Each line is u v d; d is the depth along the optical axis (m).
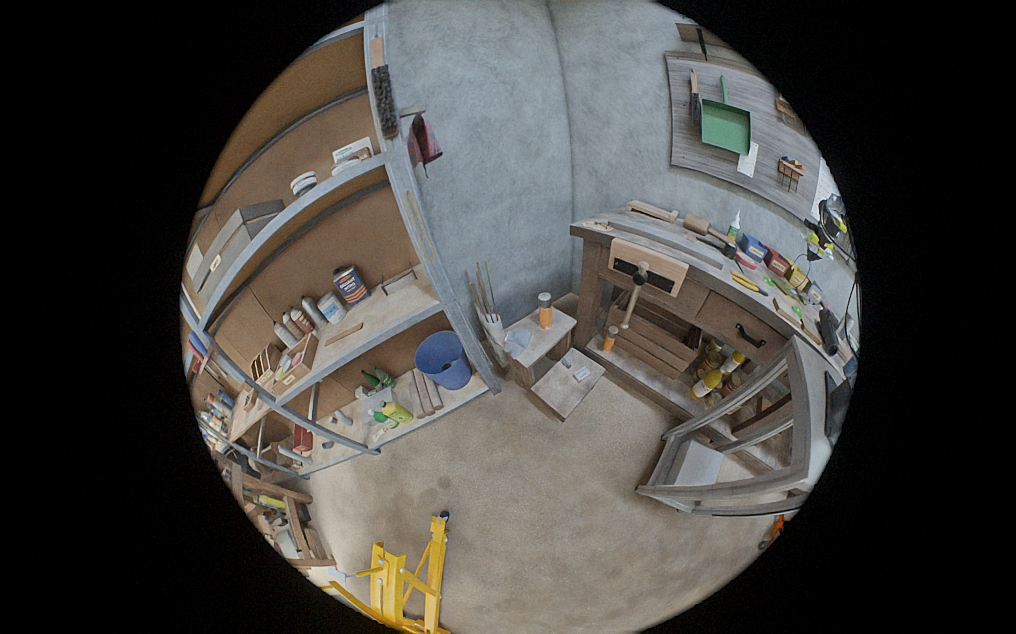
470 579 0.277
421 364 0.933
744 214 0.398
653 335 0.762
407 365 1.106
